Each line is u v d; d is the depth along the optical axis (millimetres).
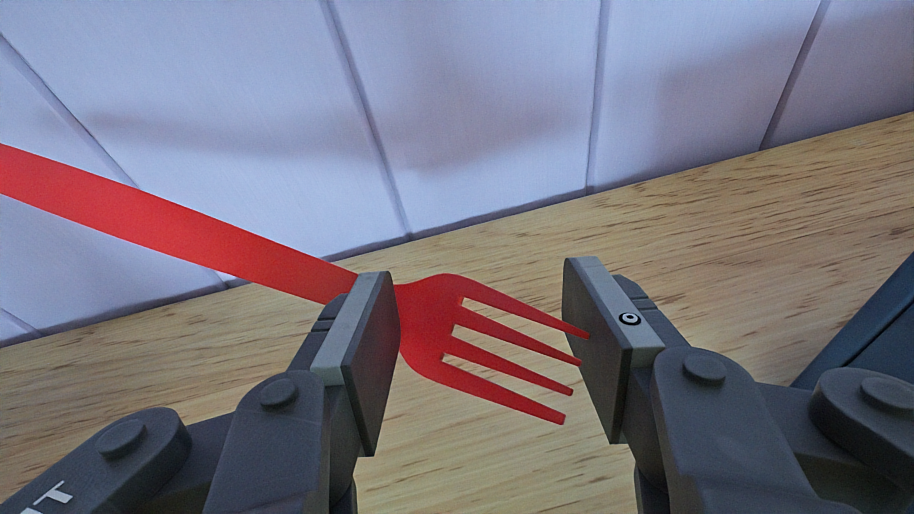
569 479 116
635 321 64
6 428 167
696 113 203
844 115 223
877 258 152
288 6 139
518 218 209
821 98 211
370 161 186
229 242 106
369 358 72
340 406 60
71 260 191
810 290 147
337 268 104
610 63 176
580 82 179
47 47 134
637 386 58
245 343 178
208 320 194
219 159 172
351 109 168
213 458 52
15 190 114
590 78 179
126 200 110
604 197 209
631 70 180
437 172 197
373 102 167
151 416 53
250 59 148
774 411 51
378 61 157
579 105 187
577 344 86
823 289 147
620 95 187
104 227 110
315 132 171
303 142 173
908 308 79
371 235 216
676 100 195
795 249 162
